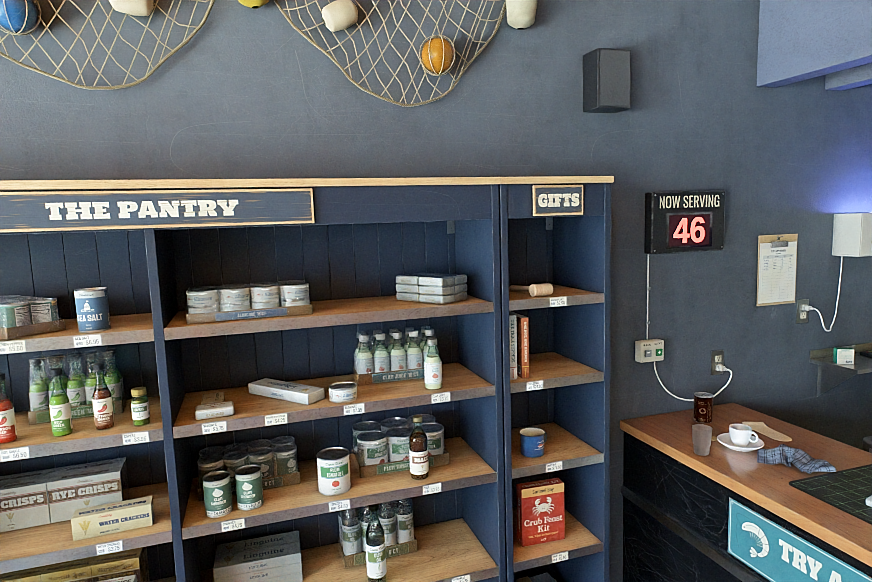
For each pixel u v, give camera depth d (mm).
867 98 2803
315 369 2101
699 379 2671
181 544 1672
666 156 2485
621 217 2449
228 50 1912
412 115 2125
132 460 1944
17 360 1810
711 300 2644
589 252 2096
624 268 2481
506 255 1892
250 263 1992
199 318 1668
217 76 1910
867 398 3027
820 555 1691
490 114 2218
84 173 1823
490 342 1947
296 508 1766
